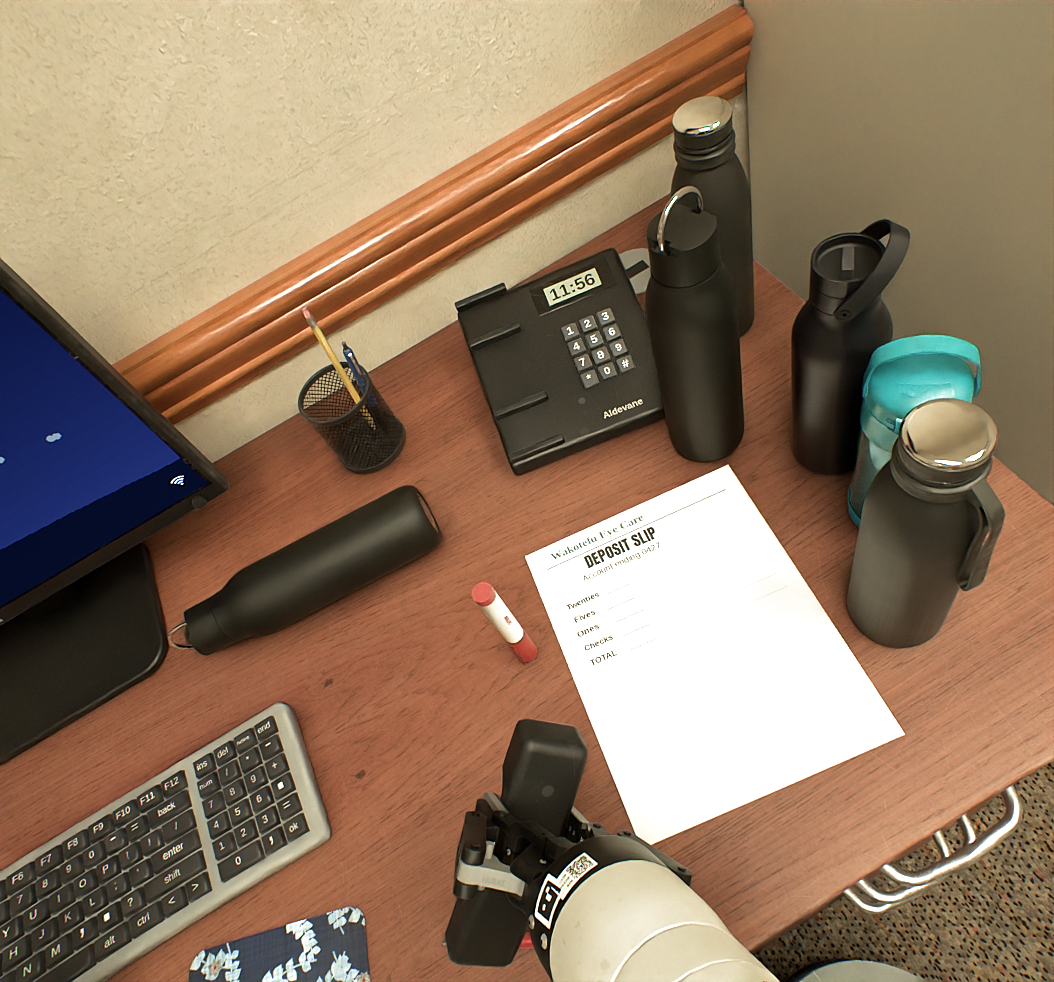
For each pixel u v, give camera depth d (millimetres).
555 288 830
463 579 751
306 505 859
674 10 815
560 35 779
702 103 638
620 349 791
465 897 385
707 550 694
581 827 474
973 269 735
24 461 637
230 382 870
